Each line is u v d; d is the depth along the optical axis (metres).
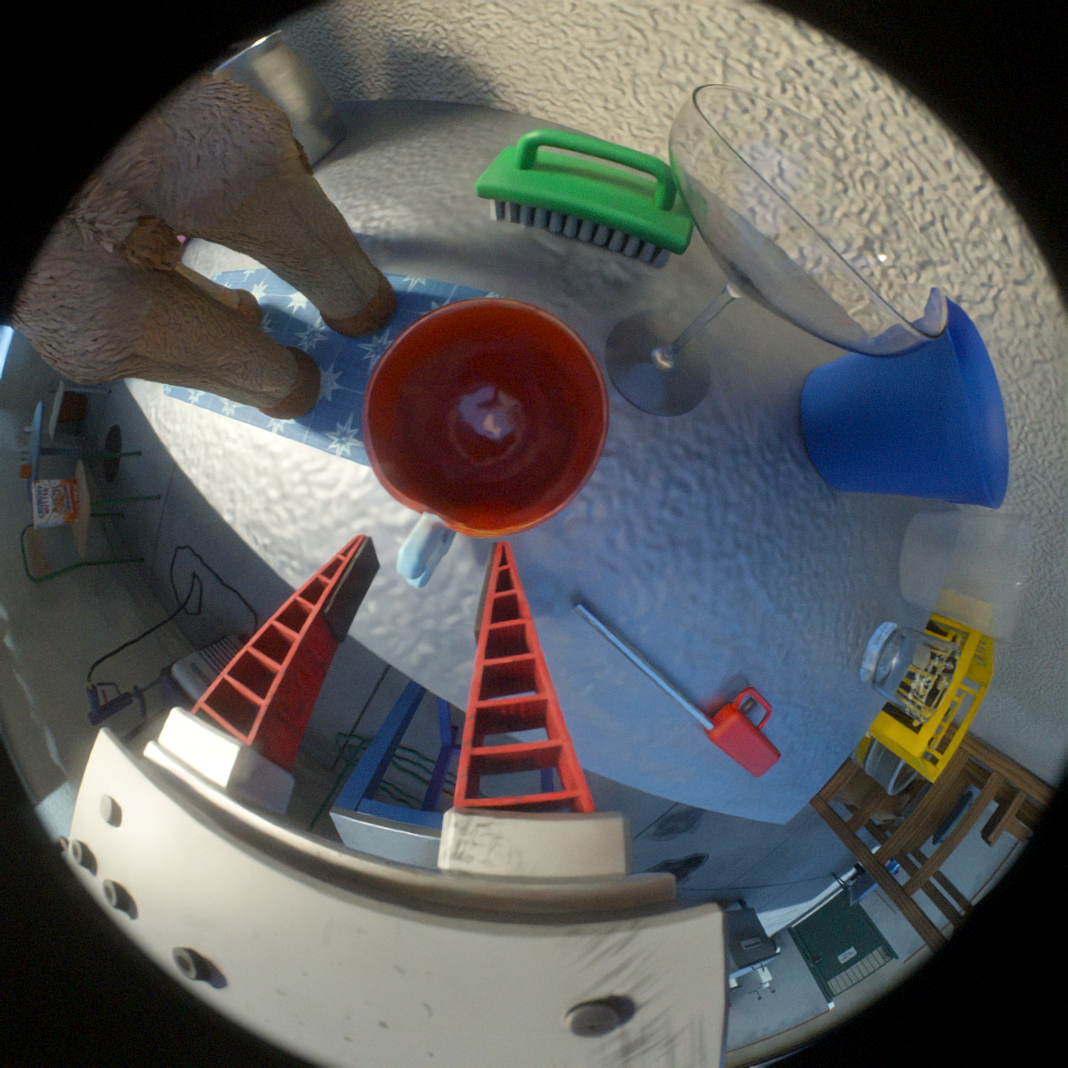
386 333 0.196
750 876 1.413
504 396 0.188
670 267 0.197
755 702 0.220
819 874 1.574
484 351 0.163
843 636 0.234
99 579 0.726
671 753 0.238
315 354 0.195
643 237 0.165
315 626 0.071
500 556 0.093
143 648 0.801
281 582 1.071
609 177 0.147
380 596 0.217
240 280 0.180
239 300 0.154
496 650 0.078
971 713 0.267
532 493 0.167
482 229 0.190
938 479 0.103
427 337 0.140
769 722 0.240
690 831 1.274
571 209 0.158
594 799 1.211
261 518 0.208
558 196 0.150
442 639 0.221
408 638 0.221
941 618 0.323
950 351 0.064
